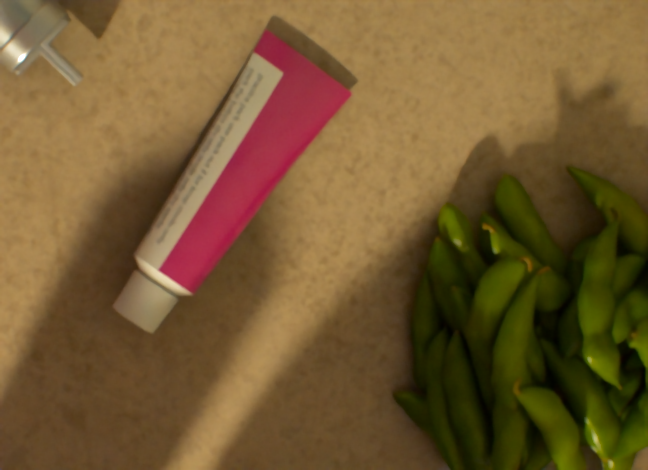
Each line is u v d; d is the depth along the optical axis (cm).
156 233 48.2
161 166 50.0
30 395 50.8
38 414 50.9
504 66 50.8
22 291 50.1
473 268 50.2
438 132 50.9
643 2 51.0
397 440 52.7
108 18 48.9
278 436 52.1
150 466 51.7
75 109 49.3
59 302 50.4
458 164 51.2
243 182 48.5
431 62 50.5
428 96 50.7
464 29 50.4
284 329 51.5
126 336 50.8
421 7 50.1
